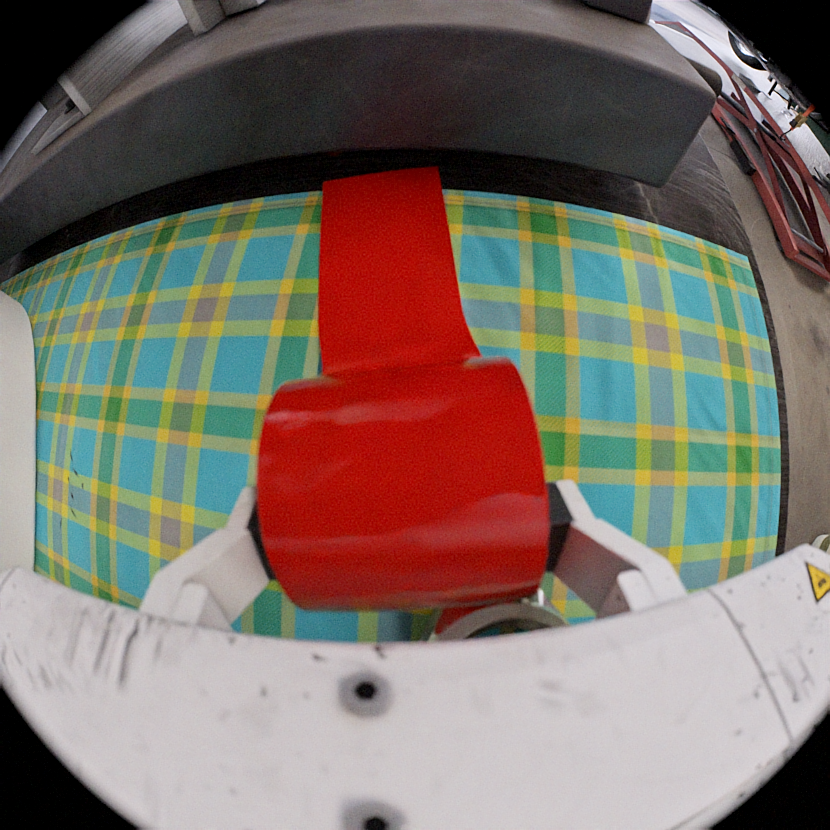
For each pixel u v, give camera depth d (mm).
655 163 110
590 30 70
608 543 72
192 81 79
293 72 87
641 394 121
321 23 74
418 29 72
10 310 120
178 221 146
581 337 126
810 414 975
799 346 1027
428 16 71
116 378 132
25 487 114
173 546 118
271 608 113
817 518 896
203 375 129
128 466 124
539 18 71
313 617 113
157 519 120
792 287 1077
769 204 1091
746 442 116
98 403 130
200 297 136
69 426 130
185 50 83
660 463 117
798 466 945
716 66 1534
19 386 117
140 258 143
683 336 124
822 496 910
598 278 130
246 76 84
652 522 113
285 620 113
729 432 117
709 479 114
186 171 130
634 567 65
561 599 110
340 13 75
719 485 114
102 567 117
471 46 77
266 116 107
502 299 129
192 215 146
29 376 127
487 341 127
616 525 114
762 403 118
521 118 107
